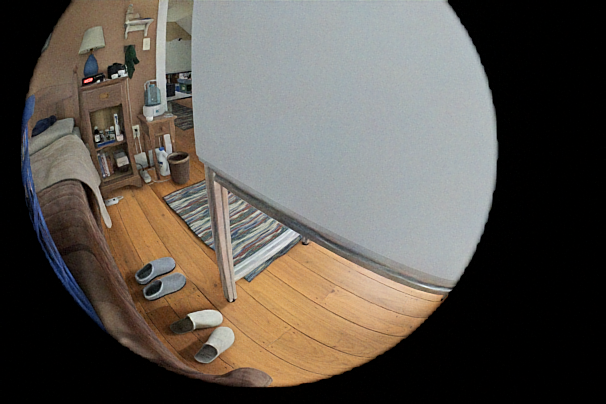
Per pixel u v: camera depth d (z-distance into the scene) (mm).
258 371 319
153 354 177
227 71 417
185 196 1688
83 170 716
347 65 253
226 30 388
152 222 1378
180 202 1613
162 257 1107
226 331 677
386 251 269
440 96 175
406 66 197
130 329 222
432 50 163
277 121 363
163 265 995
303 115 324
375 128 250
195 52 480
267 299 909
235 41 380
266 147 397
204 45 449
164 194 1699
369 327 646
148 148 2094
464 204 165
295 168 362
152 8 1603
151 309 750
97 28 1149
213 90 465
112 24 1387
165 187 1793
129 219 1365
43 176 562
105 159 1583
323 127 305
